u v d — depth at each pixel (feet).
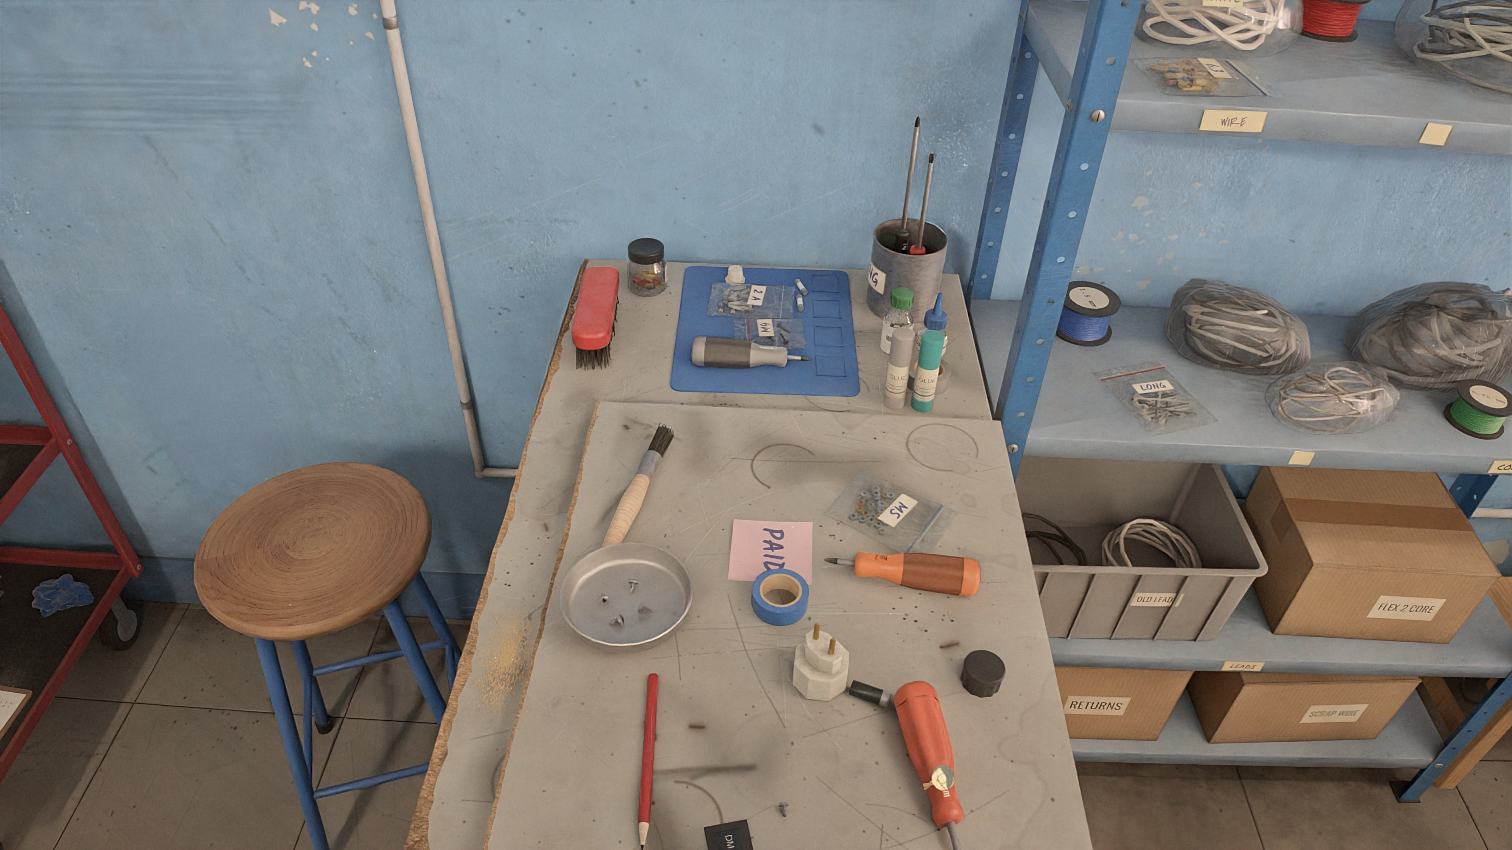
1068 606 4.610
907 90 4.030
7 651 5.469
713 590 2.929
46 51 4.024
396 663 6.123
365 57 4.015
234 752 5.611
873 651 2.774
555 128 4.194
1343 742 5.326
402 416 5.283
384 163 4.325
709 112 4.124
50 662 5.426
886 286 4.044
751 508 3.190
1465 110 3.016
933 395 3.657
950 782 2.336
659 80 4.042
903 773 2.487
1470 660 4.719
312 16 3.910
